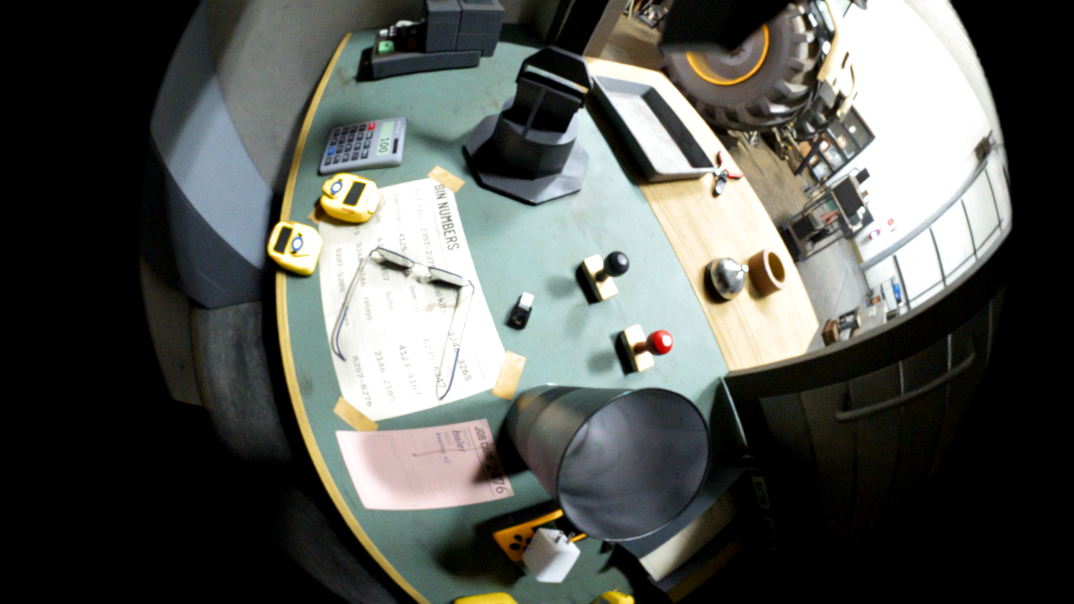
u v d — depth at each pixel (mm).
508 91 528
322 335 212
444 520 155
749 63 2307
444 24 398
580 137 526
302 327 202
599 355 330
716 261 455
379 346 240
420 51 431
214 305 436
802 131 3227
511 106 381
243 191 476
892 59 1973
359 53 446
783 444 243
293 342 187
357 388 204
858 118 3362
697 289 442
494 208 383
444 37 425
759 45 2119
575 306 354
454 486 187
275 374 585
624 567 159
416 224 327
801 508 161
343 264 262
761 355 422
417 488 169
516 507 195
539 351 308
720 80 2584
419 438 205
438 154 392
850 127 3661
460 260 328
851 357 175
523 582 119
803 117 3092
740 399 324
